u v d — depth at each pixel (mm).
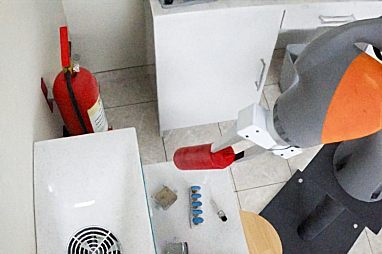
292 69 2000
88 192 901
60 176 921
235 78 1744
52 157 947
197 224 1077
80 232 871
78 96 1160
